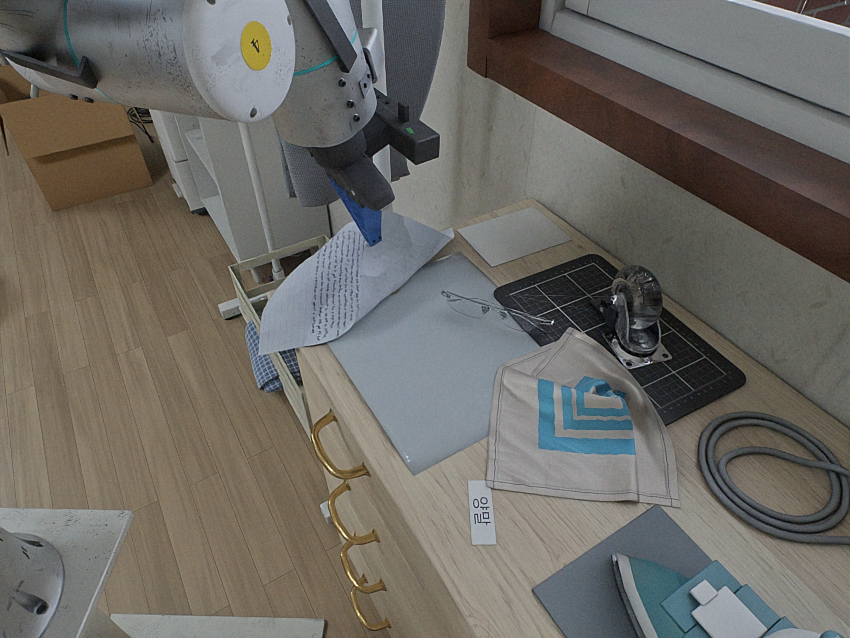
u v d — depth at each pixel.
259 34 0.381
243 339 1.810
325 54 0.453
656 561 0.498
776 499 0.543
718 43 0.695
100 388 1.667
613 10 0.807
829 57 0.600
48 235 2.214
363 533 0.934
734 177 0.613
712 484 0.548
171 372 1.711
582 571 0.492
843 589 0.484
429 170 1.219
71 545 0.619
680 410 0.615
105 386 1.672
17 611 0.537
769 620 0.394
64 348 1.782
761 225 0.609
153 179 2.515
